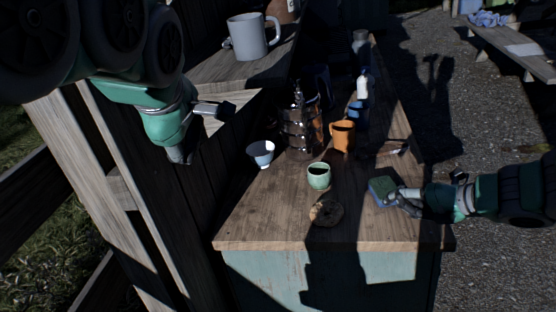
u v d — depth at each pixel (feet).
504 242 5.696
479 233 5.929
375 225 2.822
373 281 3.050
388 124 4.137
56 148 2.057
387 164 3.480
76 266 6.503
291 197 3.294
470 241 5.822
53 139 2.020
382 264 2.907
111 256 3.202
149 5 0.825
